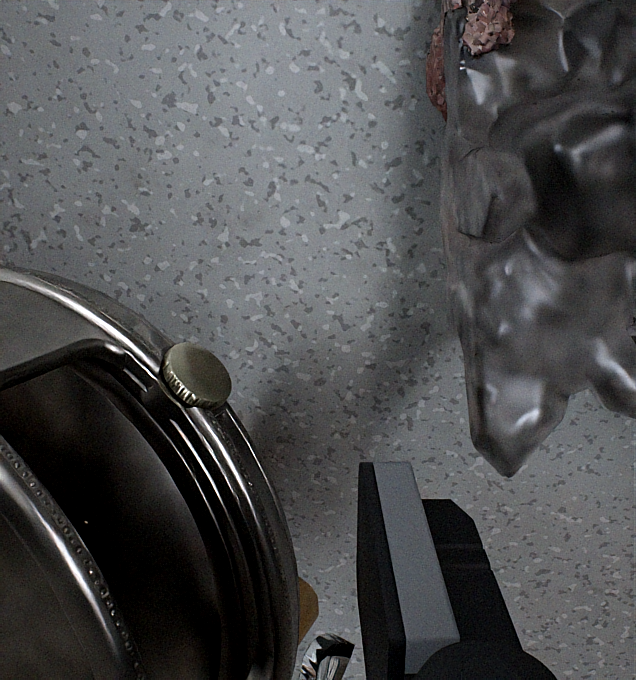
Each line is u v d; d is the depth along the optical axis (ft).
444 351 0.695
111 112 0.608
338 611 0.886
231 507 0.359
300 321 0.692
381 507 0.312
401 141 0.600
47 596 0.288
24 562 0.289
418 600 0.259
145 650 0.409
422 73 0.573
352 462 0.770
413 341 0.692
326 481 0.786
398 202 0.626
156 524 0.383
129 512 0.388
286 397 0.736
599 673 0.902
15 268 0.385
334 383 0.723
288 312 0.688
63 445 0.395
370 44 0.566
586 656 0.888
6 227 0.669
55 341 0.341
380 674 0.268
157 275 0.680
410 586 0.266
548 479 0.760
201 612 0.386
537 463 0.751
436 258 0.649
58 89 0.603
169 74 0.589
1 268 0.385
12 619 0.302
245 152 0.616
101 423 0.381
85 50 0.585
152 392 0.359
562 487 0.764
